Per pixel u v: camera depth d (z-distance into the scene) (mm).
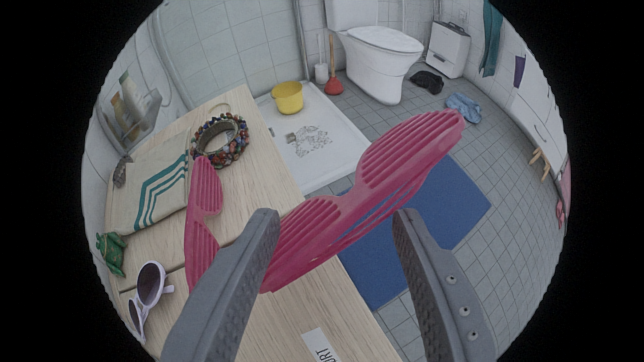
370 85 1219
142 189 226
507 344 355
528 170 914
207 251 152
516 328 406
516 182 880
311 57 1314
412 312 642
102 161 236
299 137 1120
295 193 211
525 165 938
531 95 625
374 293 697
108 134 262
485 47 942
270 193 213
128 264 167
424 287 54
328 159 1026
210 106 314
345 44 1119
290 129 1160
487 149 1020
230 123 253
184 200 213
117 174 251
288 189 214
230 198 213
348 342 134
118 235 174
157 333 122
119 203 222
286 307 154
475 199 855
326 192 943
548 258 555
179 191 207
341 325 143
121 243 168
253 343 135
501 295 584
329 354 129
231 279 56
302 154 1055
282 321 147
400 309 656
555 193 772
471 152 1012
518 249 679
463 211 831
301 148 1075
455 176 932
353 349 131
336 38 1260
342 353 129
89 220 135
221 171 233
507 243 713
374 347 130
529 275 575
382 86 1148
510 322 468
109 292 112
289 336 139
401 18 1267
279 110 1228
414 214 89
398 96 1190
